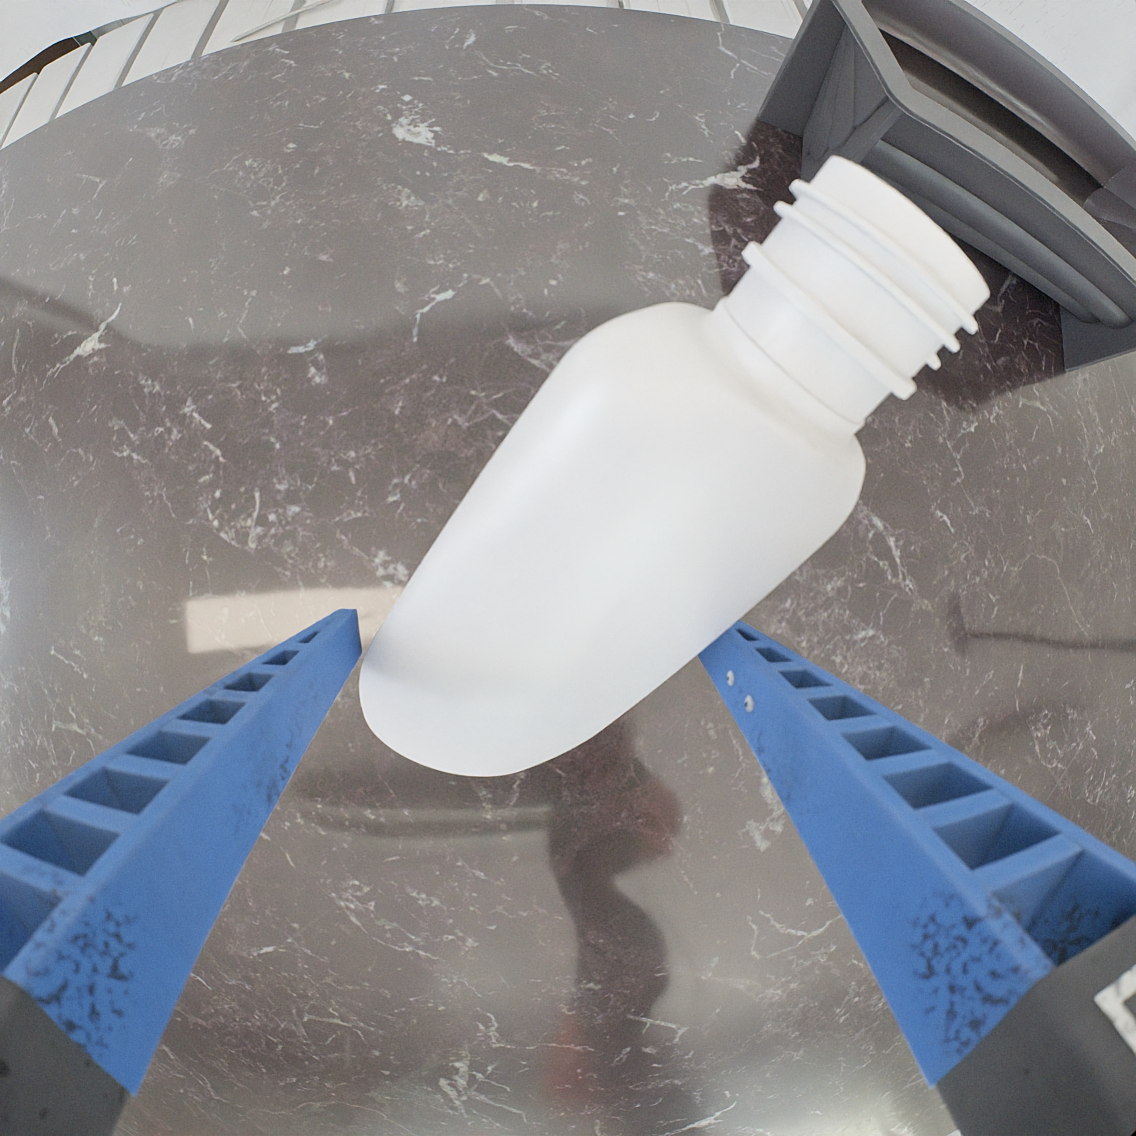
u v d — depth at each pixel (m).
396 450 0.173
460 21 0.171
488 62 0.173
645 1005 0.180
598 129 0.176
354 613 0.104
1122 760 0.197
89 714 0.165
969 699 0.187
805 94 0.155
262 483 0.170
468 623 0.078
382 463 0.172
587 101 0.175
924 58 0.137
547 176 0.175
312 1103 0.171
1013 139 0.153
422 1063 0.174
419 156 0.172
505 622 0.074
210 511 0.169
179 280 0.166
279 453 0.170
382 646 0.095
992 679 0.188
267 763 0.063
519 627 0.074
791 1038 0.185
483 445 0.174
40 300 0.161
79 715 0.165
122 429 0.166
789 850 0.182
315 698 0.081
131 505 0.166
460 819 0.175
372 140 0.170
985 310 0.187
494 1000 0.176
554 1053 0.178
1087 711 0.193
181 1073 0.166
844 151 0.140
